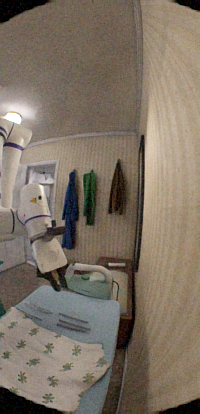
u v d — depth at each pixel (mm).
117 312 345
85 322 284
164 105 313
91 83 887
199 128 148
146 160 866
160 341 174
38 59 456
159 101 364
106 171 1866
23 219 372
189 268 173
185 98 166
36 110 1197
